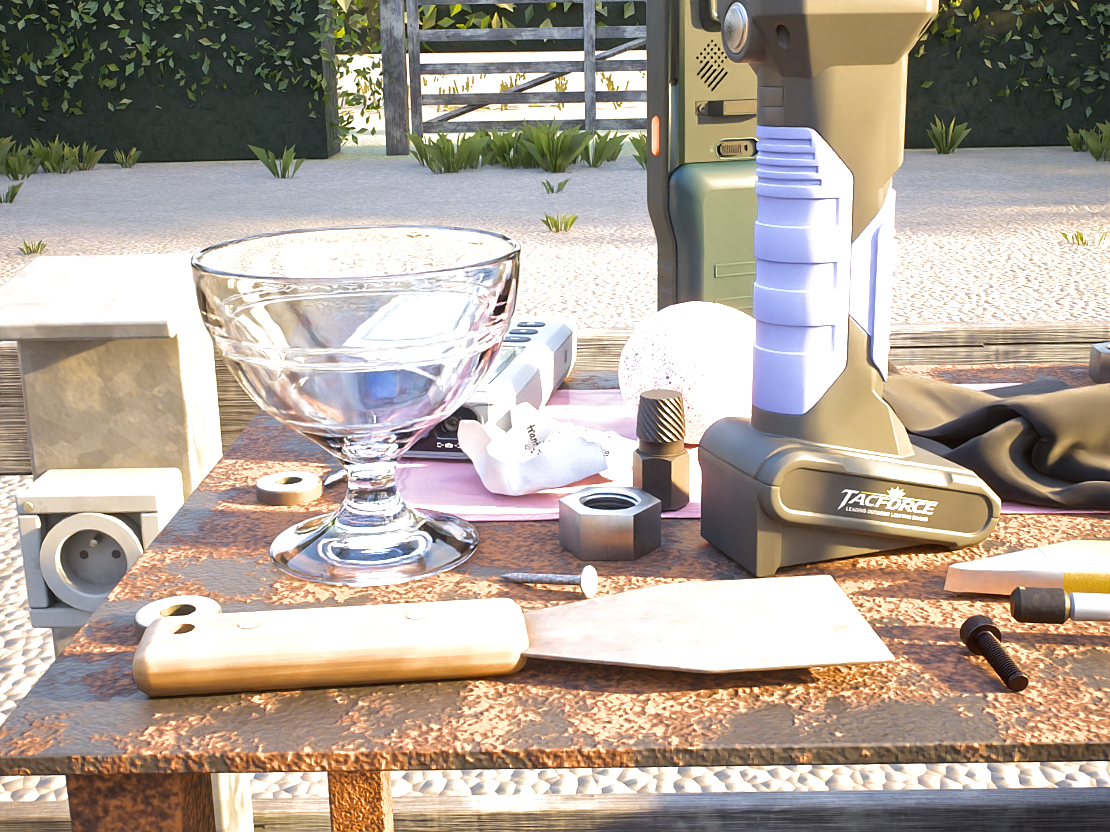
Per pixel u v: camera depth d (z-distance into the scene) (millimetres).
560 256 5832
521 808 1034
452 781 1703
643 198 7901
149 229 6946
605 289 5042
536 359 619
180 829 362
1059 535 474
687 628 385
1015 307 4573
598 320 4487
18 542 2559
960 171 9111
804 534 443
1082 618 388
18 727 353
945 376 697
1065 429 510
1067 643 390
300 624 376
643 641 377
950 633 398
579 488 530
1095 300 4667
